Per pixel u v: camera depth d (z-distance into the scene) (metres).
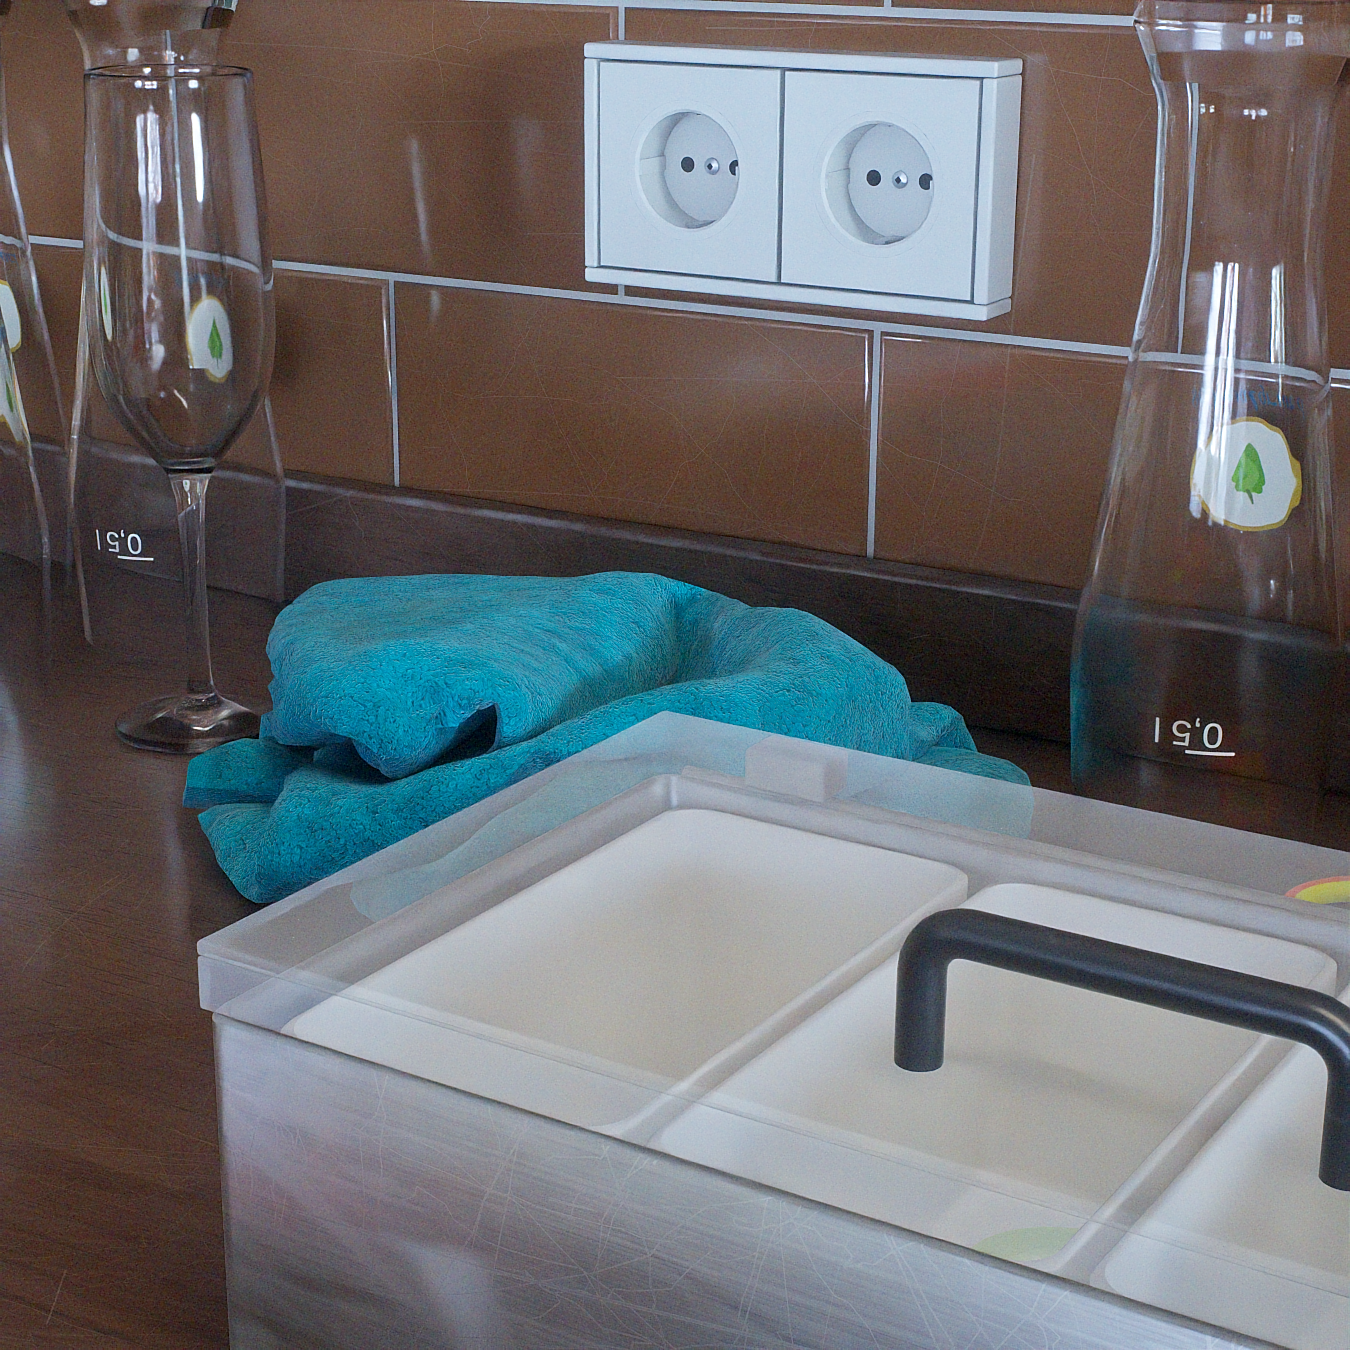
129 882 0.718
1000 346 0.829
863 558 0.871
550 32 0.884
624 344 0.902
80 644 0.937
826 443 0.871
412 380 0.954
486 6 0.894
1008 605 0.834
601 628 0.753
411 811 0.673
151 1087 0.597
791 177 0.828
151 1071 0.605
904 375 0.849
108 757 0.818
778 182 0.832
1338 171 0.759
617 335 0.903
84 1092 0.595
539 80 0.891
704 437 0.895
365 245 0.948
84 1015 0.634
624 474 0.916
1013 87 0.795
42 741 0.833
